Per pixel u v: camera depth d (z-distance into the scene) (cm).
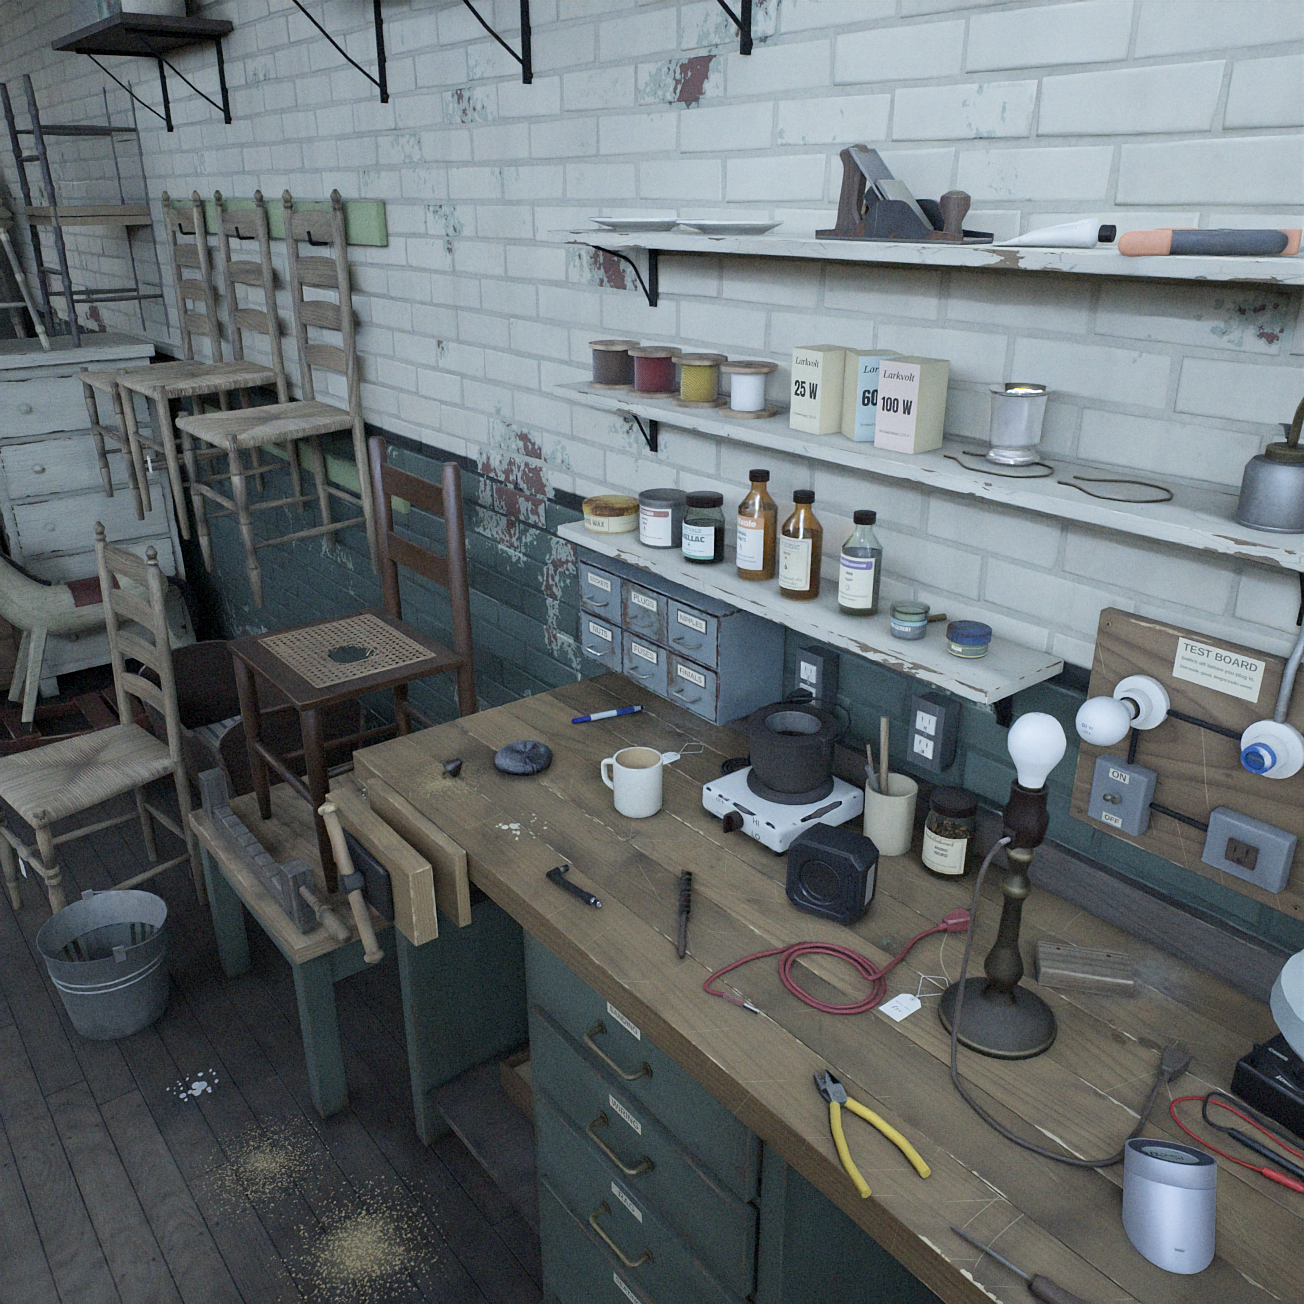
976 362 149.4
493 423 252.7
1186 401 128.6
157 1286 200.8
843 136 158.1
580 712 212.9
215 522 439.3
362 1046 256.9
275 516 382.8
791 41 161.5
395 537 254.7
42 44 474.4
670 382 187.2
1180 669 134.1
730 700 188.0
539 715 211.8
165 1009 268.8
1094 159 130.6
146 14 300.8
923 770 174.6
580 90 201.1
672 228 190.6
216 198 341.7
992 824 162.9
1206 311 124.5
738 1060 127.7
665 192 189.9
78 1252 207.3
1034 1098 122.1
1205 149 120.6
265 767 259.0
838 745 184.8
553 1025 164.2
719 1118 132.3
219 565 449.6
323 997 227.4
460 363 258.3
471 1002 225.9
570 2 197.5
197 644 370.9
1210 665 131.1
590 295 213.3
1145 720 137.7
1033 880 159.4
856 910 148.6
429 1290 199.8
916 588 167.1
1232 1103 121.3
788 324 174.6
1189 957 142.6
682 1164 142.0
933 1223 107.4
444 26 230.6
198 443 433.2
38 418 403.8
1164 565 135.4
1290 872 129.4
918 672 147.7
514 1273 202.8
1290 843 126.5
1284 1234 106.1
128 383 331.4
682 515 194.5
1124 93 125.9
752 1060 127.7
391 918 171.6
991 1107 120.9
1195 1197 103.0
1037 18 131.8
